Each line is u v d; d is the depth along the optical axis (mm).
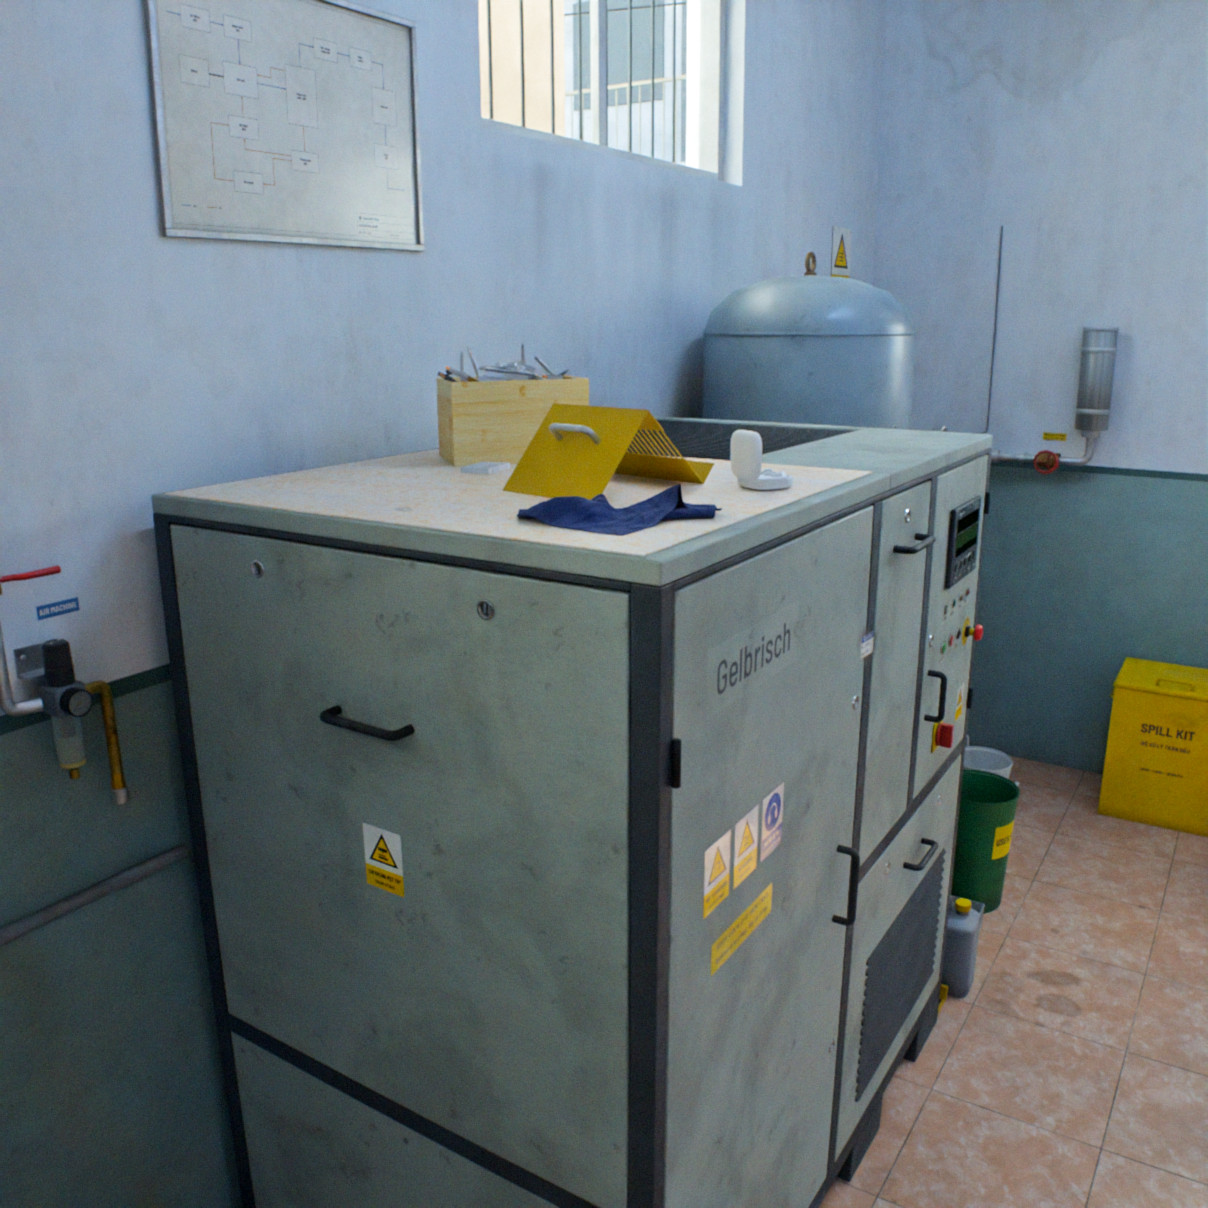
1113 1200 2207
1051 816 3989
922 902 2433
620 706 1240
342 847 1586
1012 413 4239
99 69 1534
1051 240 4015
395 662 1433
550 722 1305
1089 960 3077
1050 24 3842
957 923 2881
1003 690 4507
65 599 1614
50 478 1567
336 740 1537
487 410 1897
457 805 1428
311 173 1893
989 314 4203
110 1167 1810
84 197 1547
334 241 1952
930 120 4157
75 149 1523
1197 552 3974
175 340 1714
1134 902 3381
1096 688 4291
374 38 1969
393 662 1435
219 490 1668
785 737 1557
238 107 1743
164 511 1647
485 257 2335
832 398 2779
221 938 1832
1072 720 4373
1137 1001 2880
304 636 1526
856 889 1840
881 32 4157
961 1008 2875
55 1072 1698
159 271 1671
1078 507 4179
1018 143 4000
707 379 3005
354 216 1994
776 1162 1817
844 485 1683
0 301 1465
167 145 1644
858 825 1932
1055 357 4103
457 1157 1608
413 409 2211
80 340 1576
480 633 1336
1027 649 4413
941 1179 2286
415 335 2185
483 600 1317
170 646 1718
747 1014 1587
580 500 1371
